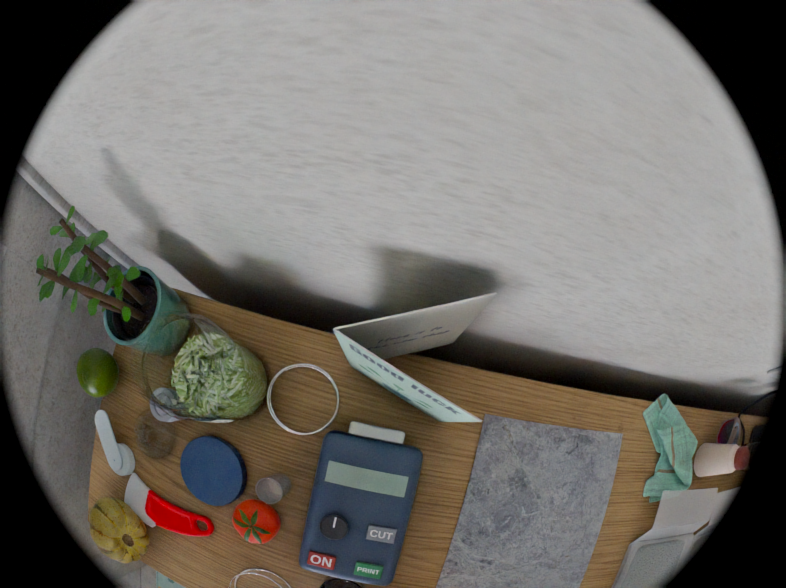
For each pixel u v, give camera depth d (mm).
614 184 152
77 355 478
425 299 380
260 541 309
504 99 130
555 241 218
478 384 419
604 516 357
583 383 585
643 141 119
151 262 527
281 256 362
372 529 318
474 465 385
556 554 341
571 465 384
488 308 360
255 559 332
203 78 143
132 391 393
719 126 86
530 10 84
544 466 384
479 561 342
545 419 406
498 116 140
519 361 532
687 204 138
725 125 83
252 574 324
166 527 325
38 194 310
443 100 140
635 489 368
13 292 295
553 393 417
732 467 288
